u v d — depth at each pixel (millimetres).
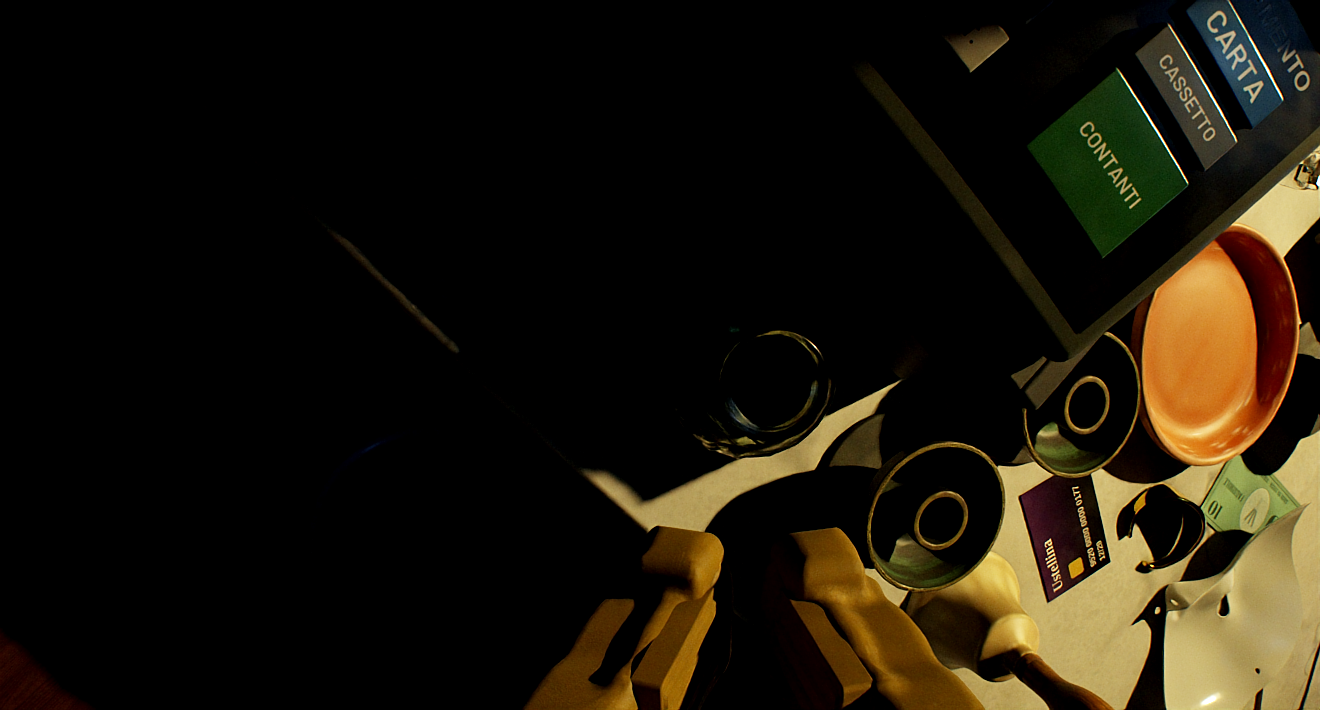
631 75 277
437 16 331
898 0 237
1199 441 447
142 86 1066
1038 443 398
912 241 281
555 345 369
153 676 1228
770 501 405
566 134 353
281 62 320
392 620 969
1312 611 529
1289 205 450
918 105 250
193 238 1130
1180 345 434
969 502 392
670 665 113
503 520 1108
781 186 288
